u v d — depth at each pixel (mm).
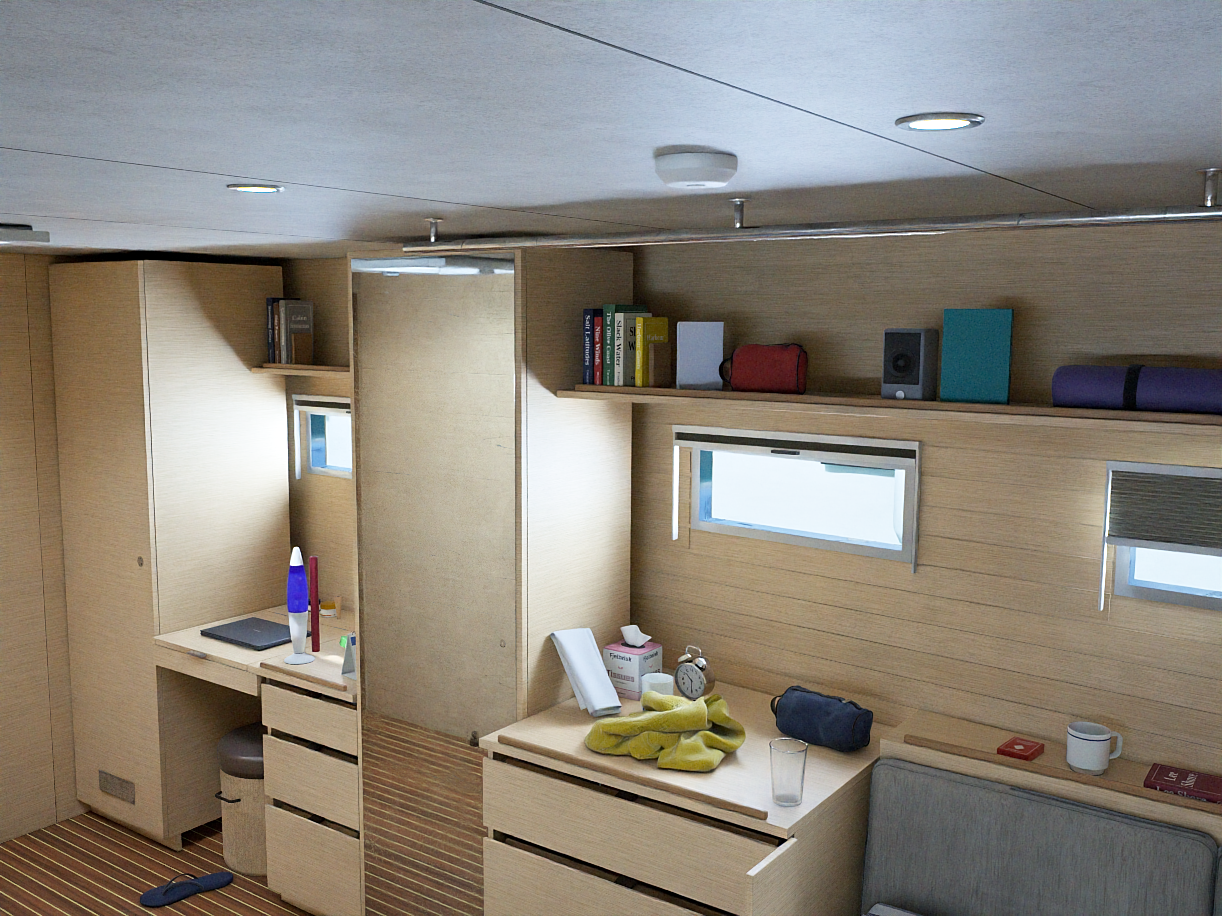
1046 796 2270
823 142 1310
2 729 3865
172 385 3684
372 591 3062
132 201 2040
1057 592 2464
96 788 4012
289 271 4124
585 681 2785
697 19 775
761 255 2887
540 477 2774
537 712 2837
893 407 2300
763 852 2248
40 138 1316
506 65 920
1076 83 976
